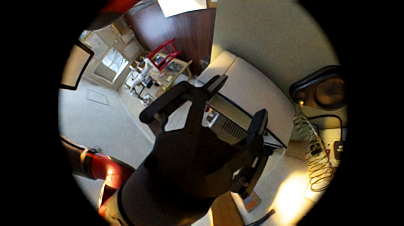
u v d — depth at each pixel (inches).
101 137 21.70
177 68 71.55
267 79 5.55
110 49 37.22
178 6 5.37
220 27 4.19
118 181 2.08
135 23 30.05
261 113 3.16
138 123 73.86
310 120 3.87
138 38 57.50
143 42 64.30
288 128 4.67
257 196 7.96
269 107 5.04
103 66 40.76
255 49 4.35
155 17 24.72
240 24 3.13
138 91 81.67
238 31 3.78
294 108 5.05
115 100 66.89
